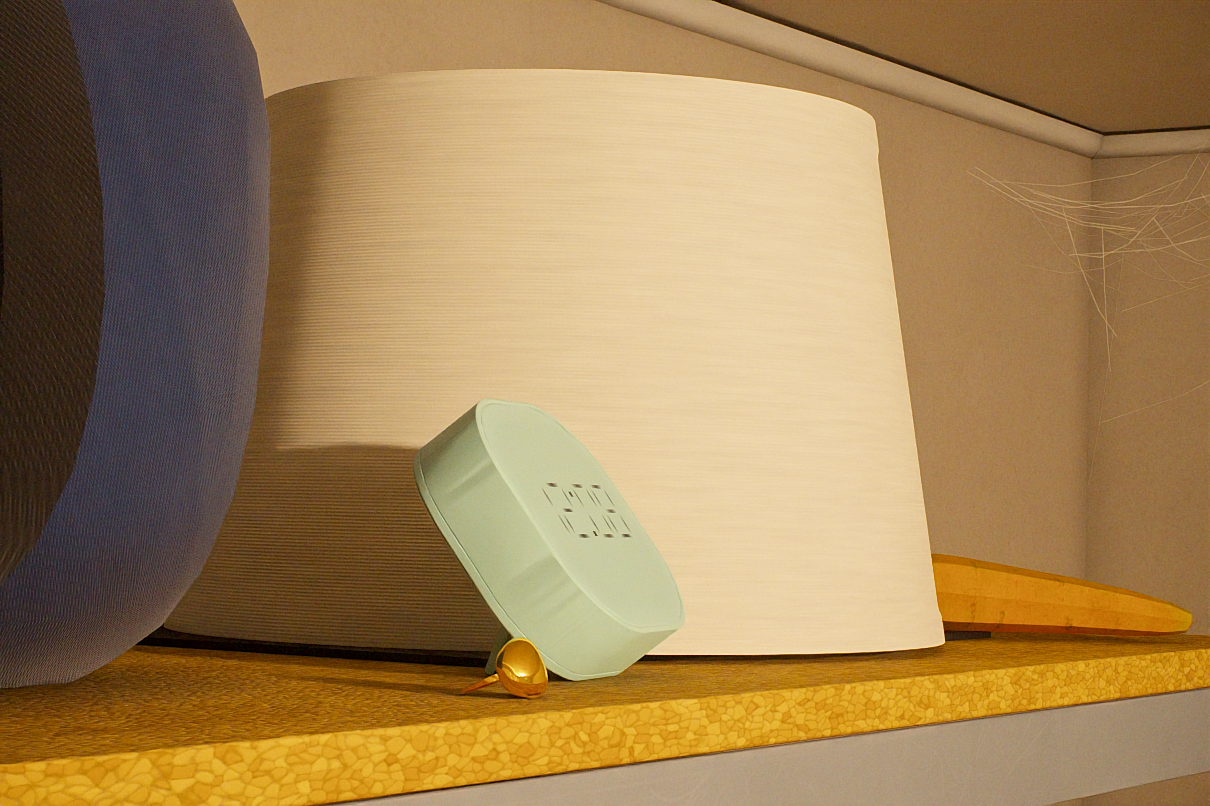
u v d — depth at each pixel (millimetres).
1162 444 2086
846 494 905
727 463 876
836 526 899
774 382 891
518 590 742
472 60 1401
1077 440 2104
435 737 606
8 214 580
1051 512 2059
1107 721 951
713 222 890
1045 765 903
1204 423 2067
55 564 641
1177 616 1080
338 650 850
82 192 601
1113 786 956
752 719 732
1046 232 2053
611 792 668
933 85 1843
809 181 919
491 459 747
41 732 559
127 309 641
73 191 598
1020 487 2008
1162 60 1772
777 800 742
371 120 906
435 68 1373
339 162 911
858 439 916
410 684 734
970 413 1932
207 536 706
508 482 745
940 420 1889
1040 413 2042
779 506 883
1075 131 2062
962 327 1921
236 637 897
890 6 1605
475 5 1403
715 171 894
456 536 750
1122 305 2110
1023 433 2014
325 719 609
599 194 881
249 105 694
